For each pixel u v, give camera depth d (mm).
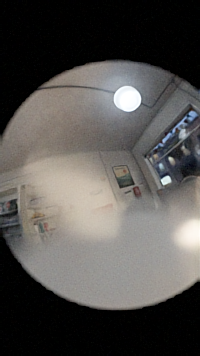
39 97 424
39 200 74
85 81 532
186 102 757
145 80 645
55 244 57
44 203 80
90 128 1422
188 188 122
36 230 853
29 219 864
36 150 1194
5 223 565
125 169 2325
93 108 1023
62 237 78
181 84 580
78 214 62
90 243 51
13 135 581
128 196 2041
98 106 1017
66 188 77
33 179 66
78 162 73
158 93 896
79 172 76
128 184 2165
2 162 721
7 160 806
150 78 599
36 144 1080
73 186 77
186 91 611
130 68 440
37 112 599
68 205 67
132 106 858
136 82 686
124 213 123
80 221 65
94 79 542
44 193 71
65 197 75
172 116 1169
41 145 1177
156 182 2136
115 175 2116
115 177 2112
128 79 628
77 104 842
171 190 185
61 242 61
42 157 1457
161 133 1579
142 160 2411
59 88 474
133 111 1300
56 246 52
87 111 1038
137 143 2391
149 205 111
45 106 600
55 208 1318
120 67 420
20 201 858
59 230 126
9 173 996
